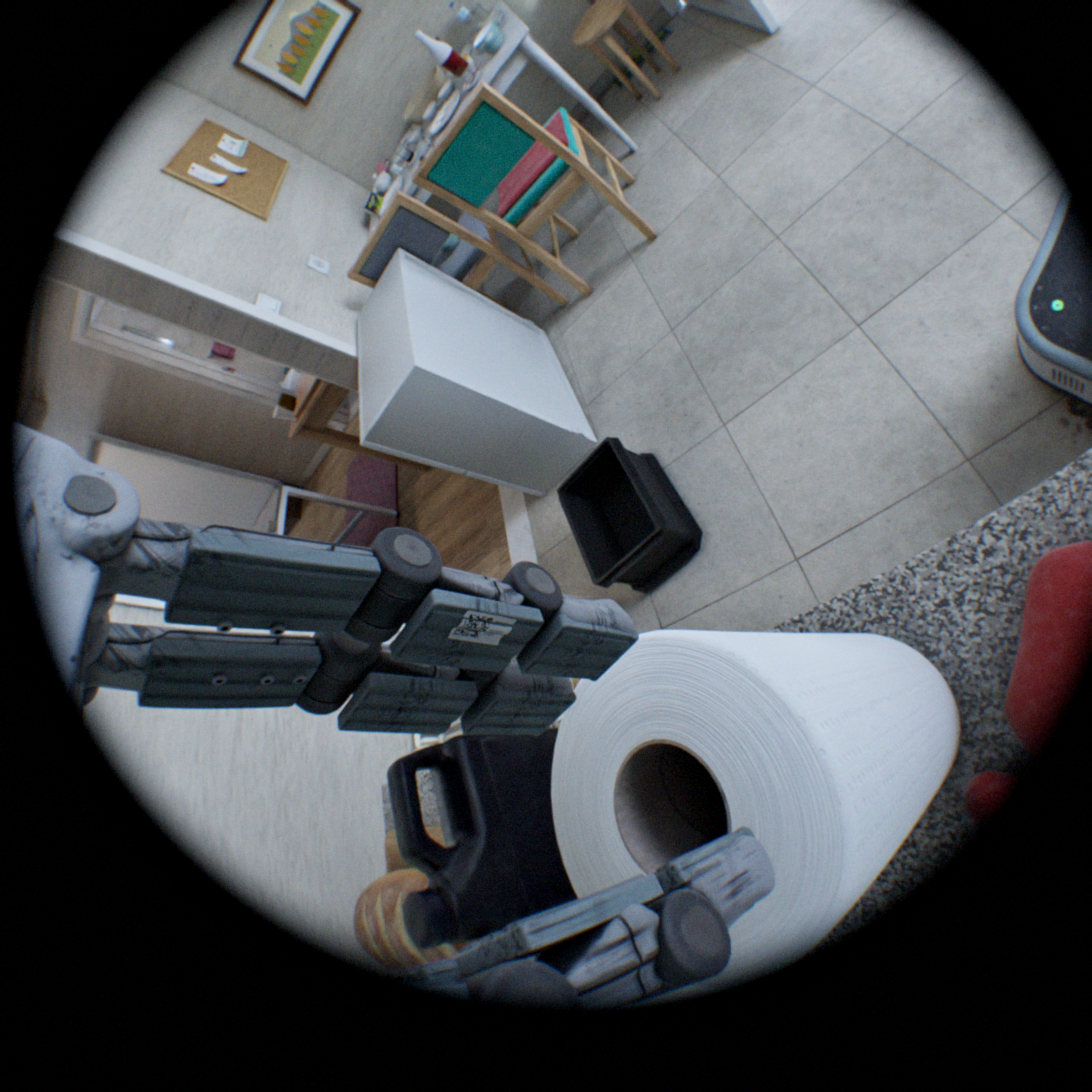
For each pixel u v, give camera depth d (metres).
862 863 0.106
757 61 1.793
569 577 1.756
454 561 2.333
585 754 0.165
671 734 0.145
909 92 1.283
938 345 1.091
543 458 1.815
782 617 1.190
